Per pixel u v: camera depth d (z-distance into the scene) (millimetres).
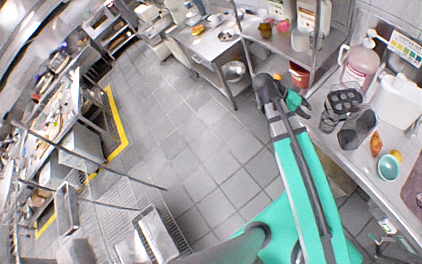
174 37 1722
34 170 1753
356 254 328
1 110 3007
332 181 1052
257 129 1798
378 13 548
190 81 2494
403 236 420
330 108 717
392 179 474
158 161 2047
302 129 412
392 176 488
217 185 1674
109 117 2855
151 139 2247
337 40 813
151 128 2338
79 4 3045
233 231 1418
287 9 913
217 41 1418
